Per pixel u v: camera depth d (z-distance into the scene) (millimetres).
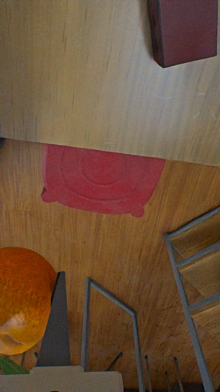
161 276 1653
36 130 333
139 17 271
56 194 724
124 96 314
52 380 82
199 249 1440
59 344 119
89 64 294
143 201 744
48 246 1480
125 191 726
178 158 361
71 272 1605
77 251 1509
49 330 127
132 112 325
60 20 270
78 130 335
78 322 1902
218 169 1245
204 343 2127
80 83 305
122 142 346
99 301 1773
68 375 84
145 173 695
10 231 1412
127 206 754
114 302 1740
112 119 329
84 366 1219
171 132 341
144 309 1841
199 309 1053
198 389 2490
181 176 1260
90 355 2172
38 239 1449
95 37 280
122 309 1832
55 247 1486
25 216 1360
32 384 81
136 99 317
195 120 333
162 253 1541
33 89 306
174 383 2519
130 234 1451
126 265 1586
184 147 353
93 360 2220
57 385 81
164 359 2252
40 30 275
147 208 1357
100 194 729
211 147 354
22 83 302
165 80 306
